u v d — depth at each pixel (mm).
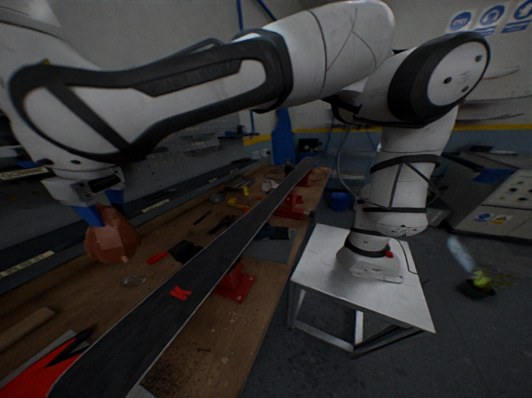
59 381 203
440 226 1859
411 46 1524
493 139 1728
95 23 448
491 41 1362
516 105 1530
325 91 229
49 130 132
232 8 849
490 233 1570
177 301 284
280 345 930
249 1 945
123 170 573
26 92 118
